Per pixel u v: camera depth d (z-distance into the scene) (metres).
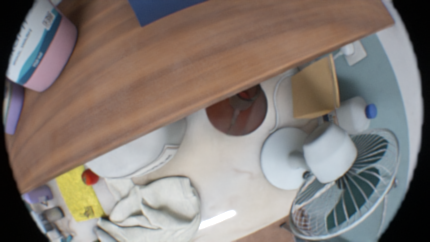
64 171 0.144
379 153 0.238
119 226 0.471
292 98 0.555
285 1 0.161
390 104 0.305
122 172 0.329
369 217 0.442
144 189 0.484
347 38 0.156
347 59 0.412
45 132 0.141
